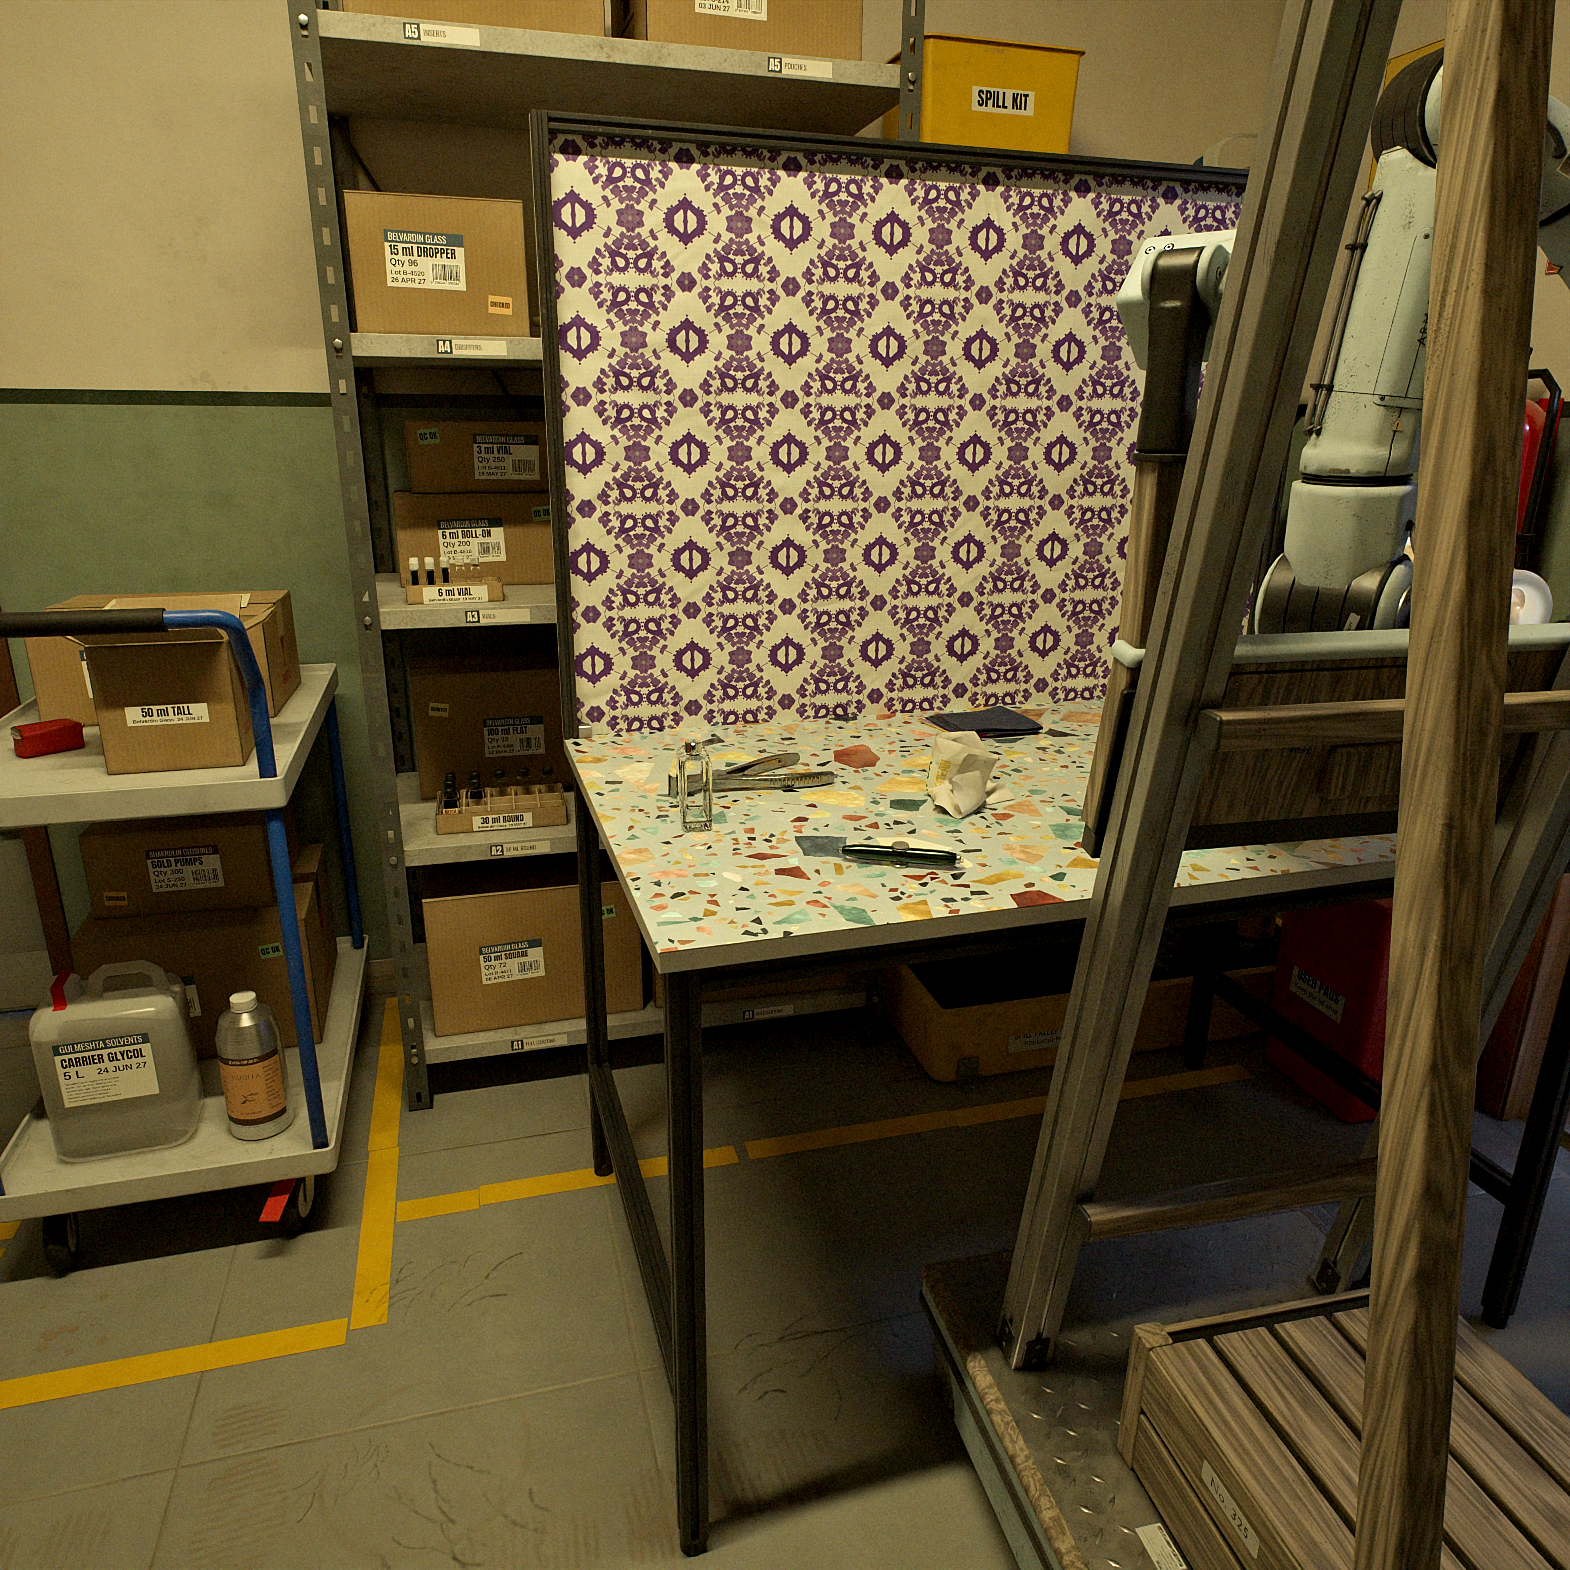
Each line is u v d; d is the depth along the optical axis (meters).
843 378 1.599
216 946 1.840
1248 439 0.778
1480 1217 1.767
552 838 1.929
